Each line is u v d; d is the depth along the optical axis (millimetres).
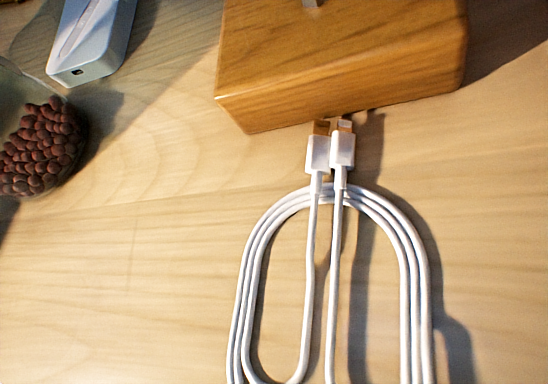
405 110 145
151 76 231
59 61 259
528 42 135
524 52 134
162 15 252
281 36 143
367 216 135
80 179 222
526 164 119
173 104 210
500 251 113
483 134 128
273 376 128
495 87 133
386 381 113
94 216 203
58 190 227
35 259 211
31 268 209
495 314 108
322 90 138
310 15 141
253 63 145
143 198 192
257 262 145
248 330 136
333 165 141
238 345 136
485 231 117
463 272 115
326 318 128
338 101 145
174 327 154
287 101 146
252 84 141
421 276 118
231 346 137
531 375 102
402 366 111
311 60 132
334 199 141
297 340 129
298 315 133
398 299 120
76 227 206
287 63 136
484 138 128
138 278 172
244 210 161
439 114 138
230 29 159
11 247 224
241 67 147
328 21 135
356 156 147
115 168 211
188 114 201
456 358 108
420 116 141
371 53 122
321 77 131
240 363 134
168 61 229
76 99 260
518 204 116
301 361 124
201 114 197
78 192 218
